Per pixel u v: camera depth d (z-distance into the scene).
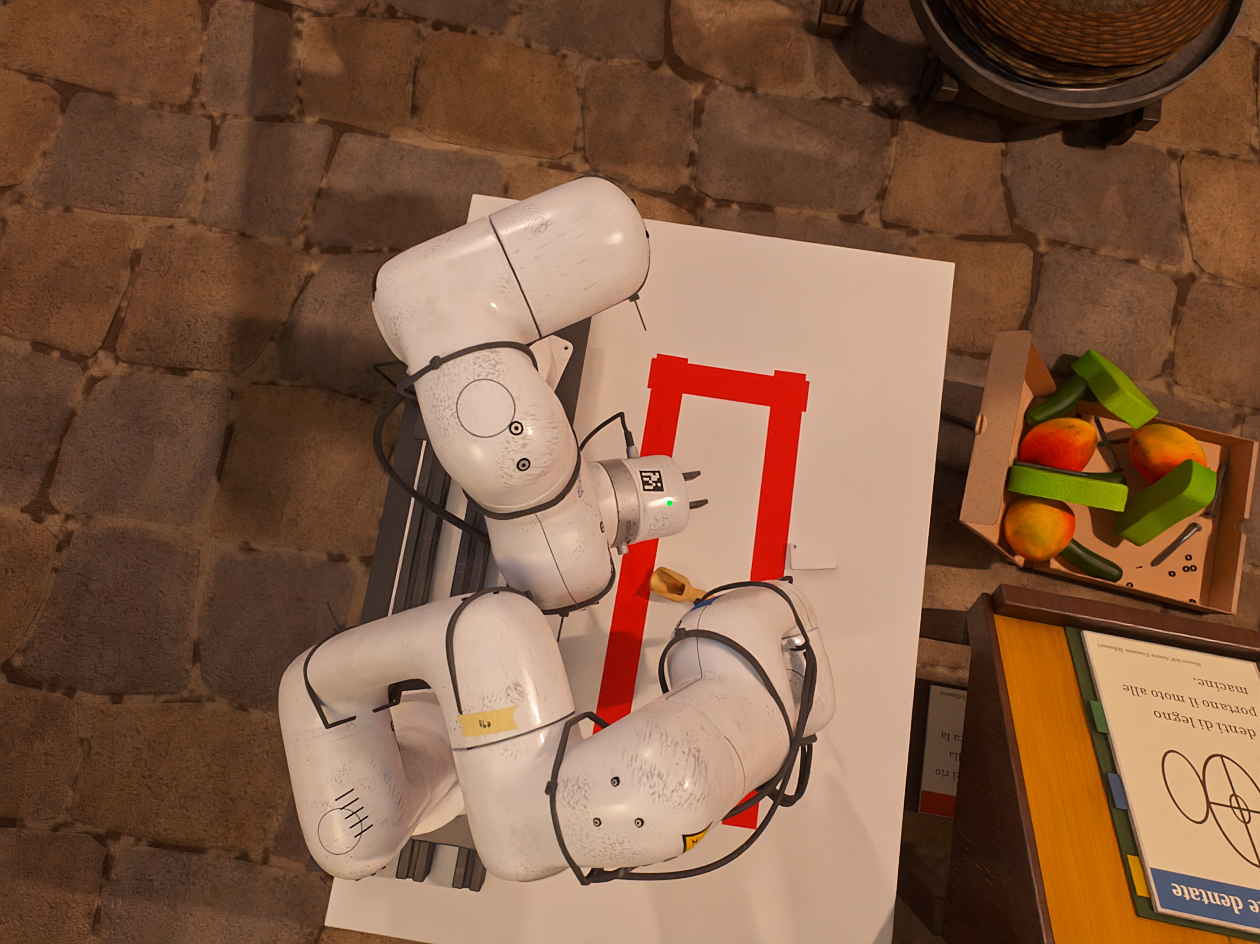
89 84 1.857
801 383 0.967
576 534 0.552
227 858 1.586
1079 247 1.779
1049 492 1.495
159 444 1.720
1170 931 0.769
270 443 1.716
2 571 1.677
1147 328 1.744
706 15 1.876
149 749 1.617
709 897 0.875
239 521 1.690
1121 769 0.860
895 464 0.951
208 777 1.608
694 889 0.876
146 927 1.566
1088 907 0.775
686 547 0.936
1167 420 1.642
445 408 0.445
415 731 0.765
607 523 0.672
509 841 0.467
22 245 1.792
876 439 0.956
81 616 1.661
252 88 1.853
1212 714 0.914
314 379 1.740
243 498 1.698
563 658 0.917
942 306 0.982
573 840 0.445
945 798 1.378
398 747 0.643
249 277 1.778
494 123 1.834
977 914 0.918
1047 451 1.560
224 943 1.559
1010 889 0.823
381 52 1.867
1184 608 1.649
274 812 1.598
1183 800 0.844
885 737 0.901
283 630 1.654
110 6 1.888
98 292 1.774
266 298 1.770
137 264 1.789
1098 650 0.955
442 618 0.505
